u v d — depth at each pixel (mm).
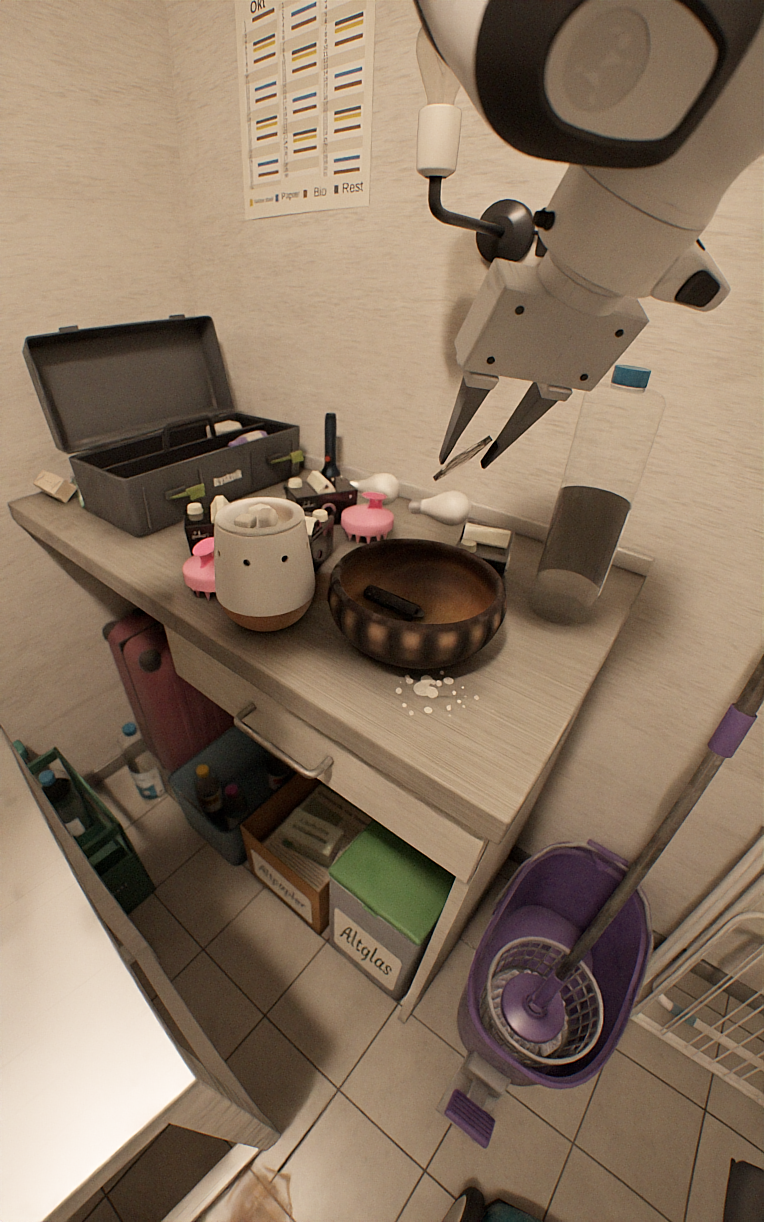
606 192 221
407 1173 735
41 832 429
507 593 654
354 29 573
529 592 657
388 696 496
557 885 1059
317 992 984
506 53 156
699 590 666
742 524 591
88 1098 274
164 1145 760
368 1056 887
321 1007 960
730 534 606
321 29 597
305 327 895
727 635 665
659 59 149
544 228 261
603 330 316
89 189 786
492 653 552
